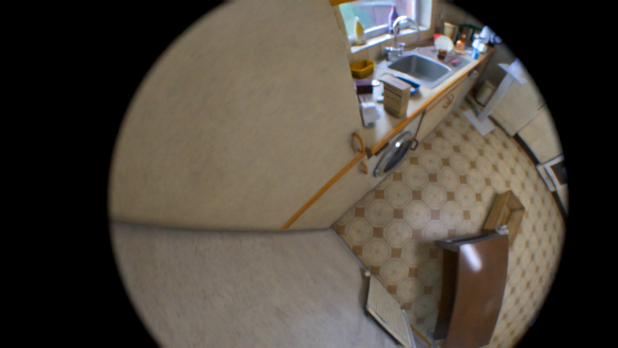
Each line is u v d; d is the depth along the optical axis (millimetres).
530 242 608
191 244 219
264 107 195
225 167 226
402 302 1100
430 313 967
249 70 123
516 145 841
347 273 898
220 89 116
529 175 720
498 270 536
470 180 1101
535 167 656
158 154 93
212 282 210
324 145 398
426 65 623
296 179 437
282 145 296
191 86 78
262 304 281
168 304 83
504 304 593
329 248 1009
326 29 120
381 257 1272
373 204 1400
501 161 952
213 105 127
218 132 166
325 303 483
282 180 393
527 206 710
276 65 143
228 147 202
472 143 1134
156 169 101
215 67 84
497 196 922
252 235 465
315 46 145
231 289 242
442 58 516
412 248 1197
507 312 522
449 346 504
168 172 125
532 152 628
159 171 108
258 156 271
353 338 392
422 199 1254
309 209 692
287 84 185
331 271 752
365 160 686
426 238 1172
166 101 61
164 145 96
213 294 190
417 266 1143
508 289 631
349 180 753
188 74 62
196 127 128
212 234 304
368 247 1330
